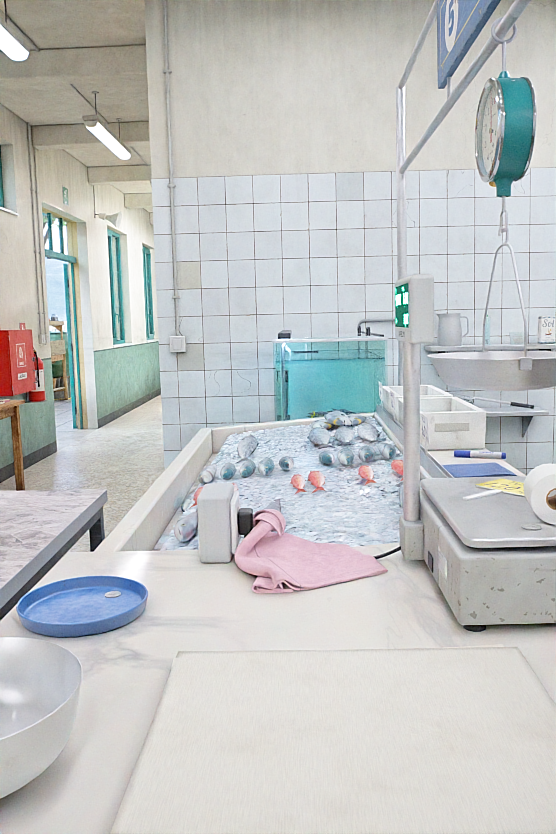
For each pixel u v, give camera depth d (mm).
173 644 862
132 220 11482
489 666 755
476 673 741
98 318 9381
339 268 3946
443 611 938
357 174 3880
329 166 3883
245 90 3842
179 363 4031
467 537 860
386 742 624
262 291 3970
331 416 2679
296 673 753
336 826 520
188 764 600
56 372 13137
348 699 698
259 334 4001
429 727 645
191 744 629
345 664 770
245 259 3950
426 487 1119
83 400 9197
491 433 4043
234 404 4053
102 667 807
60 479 6245
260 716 672
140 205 10932
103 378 9559
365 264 3940
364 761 598
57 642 874
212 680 742
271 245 3938
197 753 615
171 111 3864
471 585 854
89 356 9123
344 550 1184
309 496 1722
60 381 13164
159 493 1846
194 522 1510
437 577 994
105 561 1173
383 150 3867
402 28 3784
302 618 929
